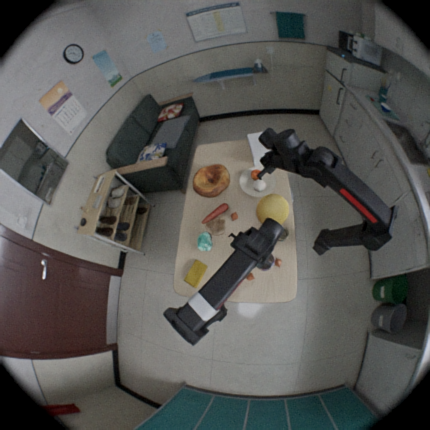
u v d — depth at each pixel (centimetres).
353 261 112.3
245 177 87.7
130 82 160.0
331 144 169.5
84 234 106.0
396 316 59.1
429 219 35.3
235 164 94.6
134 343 124.5
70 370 52.1
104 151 142.3
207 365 104.6
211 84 181.5
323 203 143.4
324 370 75.0
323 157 29.2
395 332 46.7
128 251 164.2
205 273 72.4
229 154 99.2
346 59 75.1
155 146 158.6
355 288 101.5
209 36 115.5
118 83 139.8
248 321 117.4
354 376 57.2
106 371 91.4
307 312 107.5
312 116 198.1
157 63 147.0
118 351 121.2
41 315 54.6
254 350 103.9
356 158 120.7
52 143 79.4
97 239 132.1
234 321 120.0
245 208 81.3
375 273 88.9
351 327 86.6
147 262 163.0
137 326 133.3
